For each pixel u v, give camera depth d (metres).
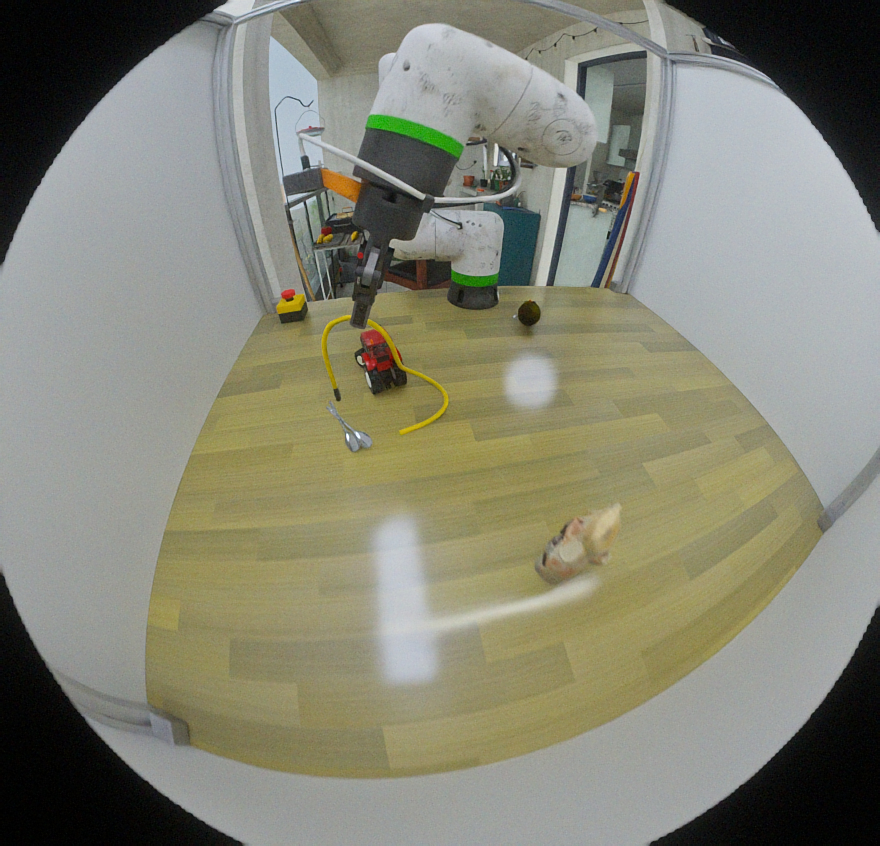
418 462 0.440
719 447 0.460
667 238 0.725
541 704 0.223
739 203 0.431
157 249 0.325
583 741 0.174
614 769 0.102
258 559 0.324
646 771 0.079
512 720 0.213
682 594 0.289
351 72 1.776
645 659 0.241
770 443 0.464
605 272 1.317
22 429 0.095
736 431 0.490
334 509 0.382
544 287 0.934
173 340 0.398
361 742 0.192
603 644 0.262
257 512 0.370
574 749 0.163
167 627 0.235
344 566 0.329
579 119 0.195
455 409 0.519
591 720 0.202
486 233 0.651
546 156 0.241
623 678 0.230
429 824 0.080
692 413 0.525
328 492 0.399
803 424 0.402
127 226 0.238
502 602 0.304
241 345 0.657
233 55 0.254
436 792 0.132
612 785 0.081
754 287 0.482
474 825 0.075
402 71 0.155
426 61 0.145
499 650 0.267
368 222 0.261
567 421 0.503
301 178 0.228
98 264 0.200
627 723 0.174
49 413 0.143
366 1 0.565
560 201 1.940
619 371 0.614
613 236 1.179
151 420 0.338
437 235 0.646
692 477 0.416
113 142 0.118
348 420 0.496
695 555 0.324
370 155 0.212
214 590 0.286
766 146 0.245
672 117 0.475
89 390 0.214
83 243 0.158
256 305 0.745
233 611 0.272
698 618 0.262
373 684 0.238
